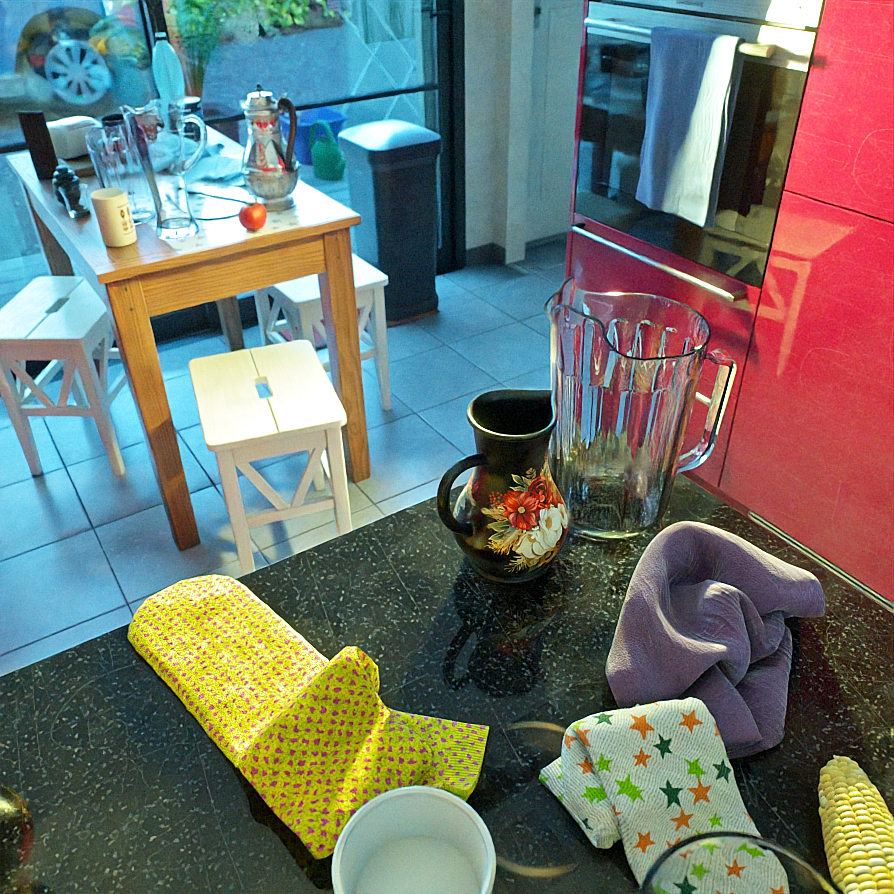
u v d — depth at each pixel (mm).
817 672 605
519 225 3526
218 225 1843
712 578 638
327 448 1808
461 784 521
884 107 1371
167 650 624
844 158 1459
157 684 608
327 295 1982
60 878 490
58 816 523
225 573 2018
